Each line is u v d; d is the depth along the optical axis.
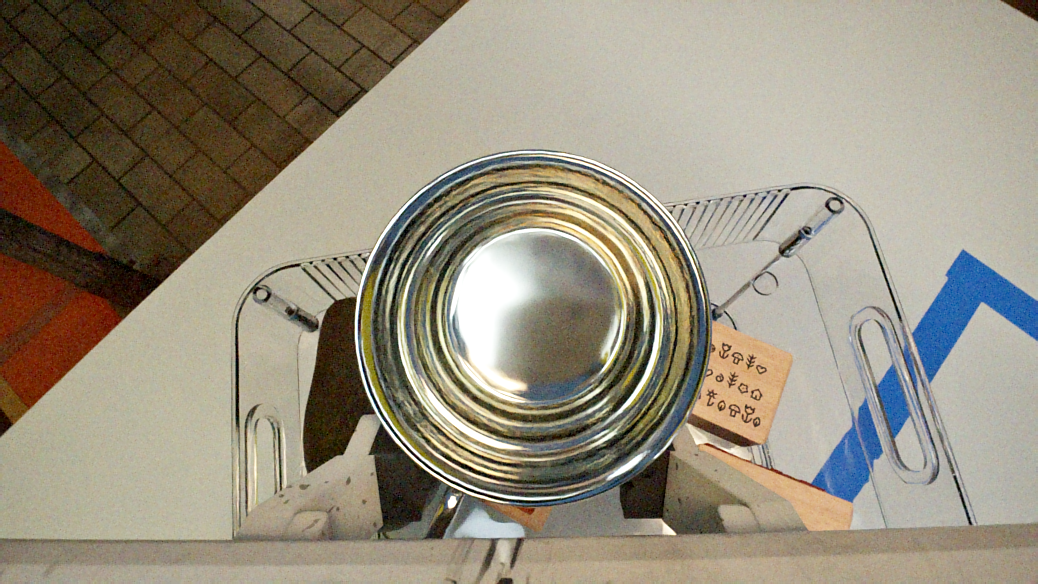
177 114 1.610
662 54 0.592
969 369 0.488
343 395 0.235
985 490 0.458
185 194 1.532
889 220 0.531
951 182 0.541
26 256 1.062
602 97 0.578
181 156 1.568
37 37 1.711
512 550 0.078
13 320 1.439
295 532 0.091
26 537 0.466
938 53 0.585
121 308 1.432
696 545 0.079
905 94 0.571
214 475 0.478
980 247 0.520
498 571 0.074
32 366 1.401
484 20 0.611
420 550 0.078
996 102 0.566
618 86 0.582
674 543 0.080
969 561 0.075
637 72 0.586
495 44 0.601
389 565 0.075
